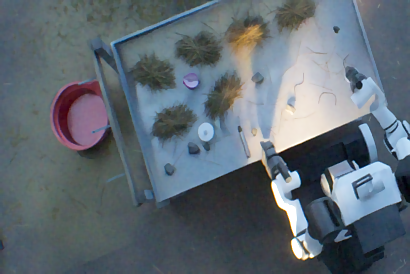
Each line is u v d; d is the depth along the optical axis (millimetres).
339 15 4134
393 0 5015
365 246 3492
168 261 4661
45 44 4623
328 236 3457
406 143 3754
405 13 5022
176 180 3930
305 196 4662
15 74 4579
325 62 4100
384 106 3780
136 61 3937
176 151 3941
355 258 4503
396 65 4987
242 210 4759
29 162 4557
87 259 4577
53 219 4558
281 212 4799
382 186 3439
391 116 3801
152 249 4649
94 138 4627
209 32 4012
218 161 3973
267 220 4781
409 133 3801
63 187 4583
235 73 4020
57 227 4559
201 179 3952
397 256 4901
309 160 4659
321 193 4679
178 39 3982
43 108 4595
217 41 4016
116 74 4686
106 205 4620
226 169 3977
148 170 3866
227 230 4735
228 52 4021
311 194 4668
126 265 4615
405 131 3807
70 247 4564
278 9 4077
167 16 4765
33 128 4576
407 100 4983
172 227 4680
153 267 4642
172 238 4675
